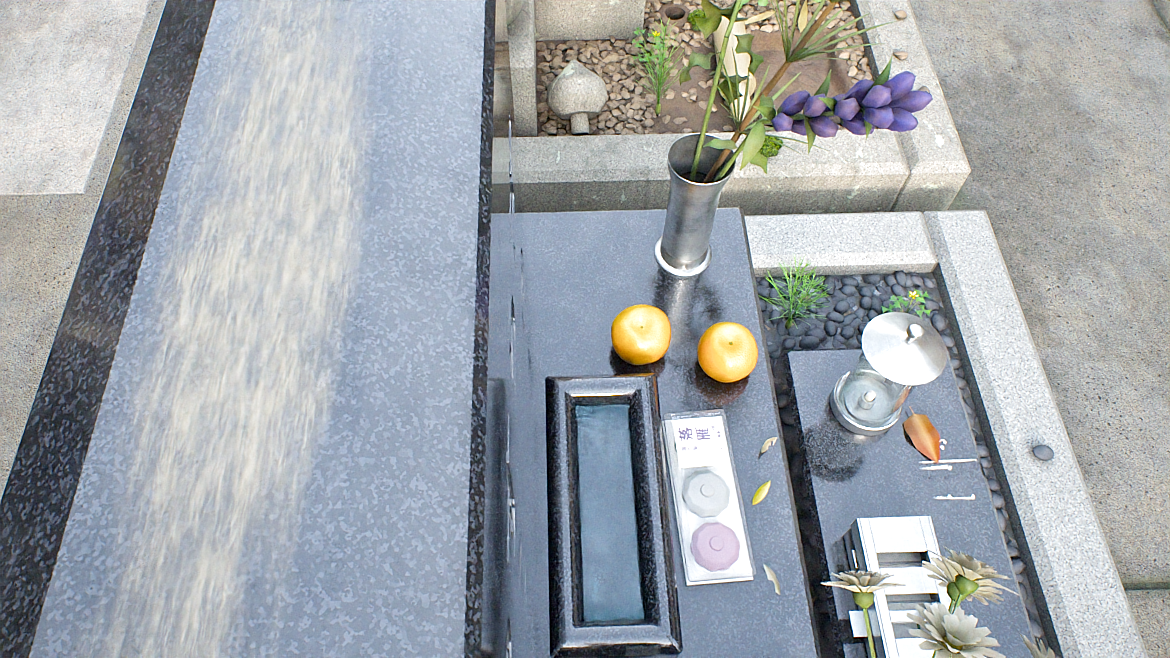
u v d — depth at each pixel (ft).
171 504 1.081
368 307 1.236
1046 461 3.223
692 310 3.011
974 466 3.003
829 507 2.923
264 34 1.542
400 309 1.257
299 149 1.397
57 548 1.053
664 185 4.035
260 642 0.994
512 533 1.832
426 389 1.212
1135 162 4.705
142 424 1.138
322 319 1.226
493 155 1.547
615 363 2.899
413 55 1.531
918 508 2.922
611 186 4.028
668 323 2.829
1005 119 4.873
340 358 1.192
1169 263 4.347
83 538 1.057
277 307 1.236
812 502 2.942
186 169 1.373
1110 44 5.206
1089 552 3.042
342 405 1.154
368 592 1.039
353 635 1.007
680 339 2.949
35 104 4.909
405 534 1.095
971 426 3.394
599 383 2.639
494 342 1.449
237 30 1.547
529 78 3.876
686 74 2.538
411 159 1.409
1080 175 4.654
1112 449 3.811
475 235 1.393
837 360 3.224
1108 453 3.801
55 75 5.034
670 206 2.860
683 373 2.879
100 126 4.820
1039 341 4.103
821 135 2.029
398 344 1.227
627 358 2.815
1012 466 3.230
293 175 1.367
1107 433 3.852
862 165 4.006
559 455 2.513
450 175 1.432
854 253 3.731
